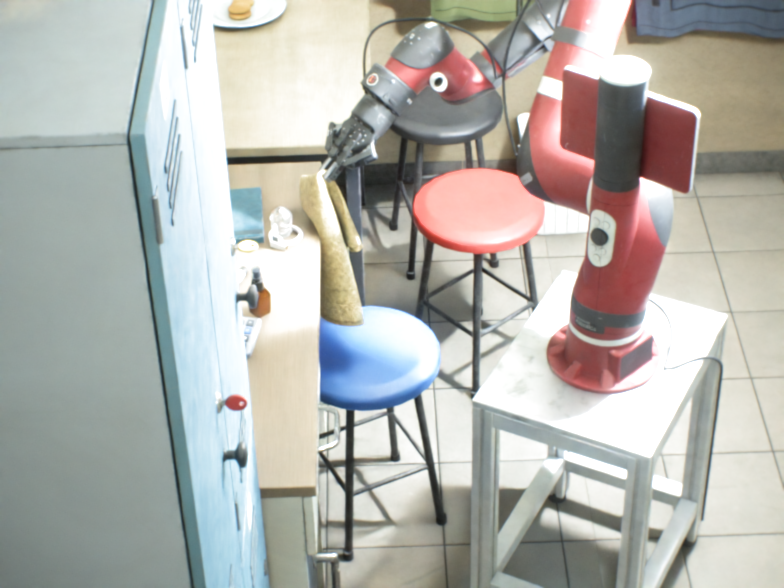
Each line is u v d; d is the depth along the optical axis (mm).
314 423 2716
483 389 2979
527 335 3095
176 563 1741
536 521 3545
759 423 3765
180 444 1640
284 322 2927
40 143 1419
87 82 1483
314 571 3197
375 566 3457
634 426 2889
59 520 1699
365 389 3222
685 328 3097
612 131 2700
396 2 4231
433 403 3854
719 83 4392
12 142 1418
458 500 3602
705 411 3232
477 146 4065
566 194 2909
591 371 2976
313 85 3566
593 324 2918
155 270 1507
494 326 3807
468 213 3674
